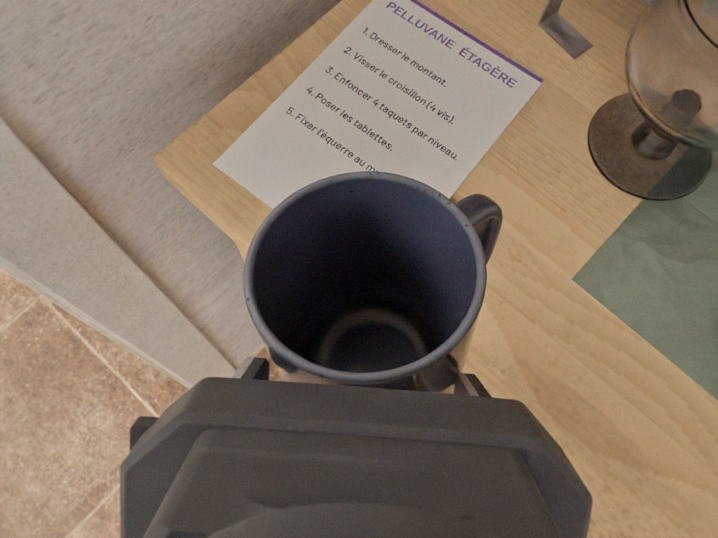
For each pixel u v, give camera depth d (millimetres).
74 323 1255
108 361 1231
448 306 266
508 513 124
